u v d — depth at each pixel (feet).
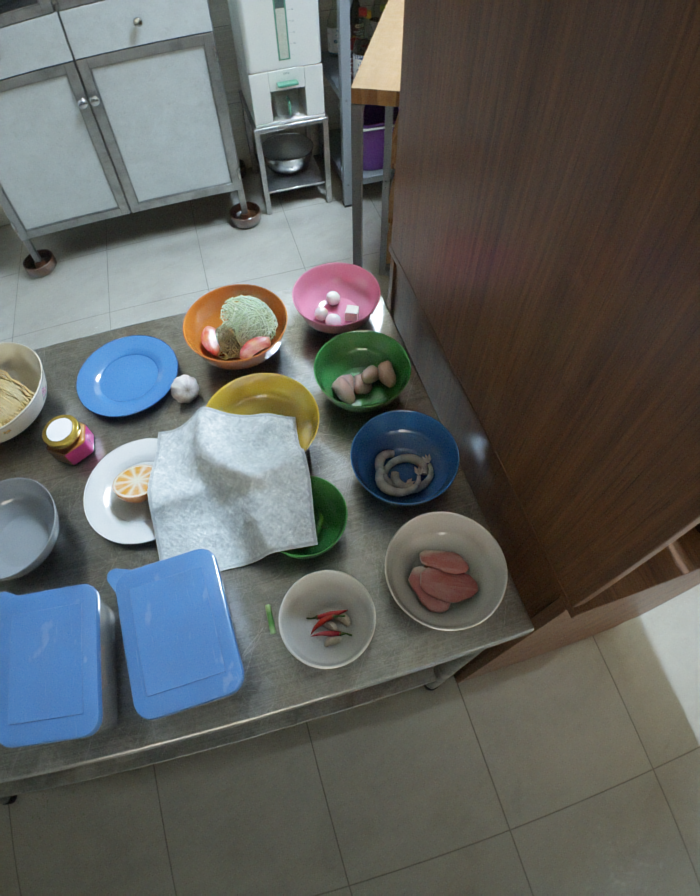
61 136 5.830
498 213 1.839
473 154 1.889
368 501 2.492
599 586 1.815
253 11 5.428
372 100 3.393
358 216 4.209
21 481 2.380
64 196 6.454
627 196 1.215
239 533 2.370
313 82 6.301
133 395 2.812
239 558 2.349
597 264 1.400
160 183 6.726
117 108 5.777
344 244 7.350
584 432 1.679
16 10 4.576
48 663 1.884
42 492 2.391
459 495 2.498
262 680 2.100
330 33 6.708
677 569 2.121
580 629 3.383
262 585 2.299
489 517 2.772
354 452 2.441
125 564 2.358
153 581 2.048
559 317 1.650
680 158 1.027
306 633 2.156
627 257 1.278
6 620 1.969
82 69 5.283
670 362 1.232
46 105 5.487
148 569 2.073
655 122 1.059
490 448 2.471
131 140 6.143
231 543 2.382
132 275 7.139
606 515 1.671
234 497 2.400
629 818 3.855
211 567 2.073
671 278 1.156
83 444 2.561
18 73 5.087
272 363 2.931
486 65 1.622
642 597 2.832
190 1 5.052
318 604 2.215
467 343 2.418
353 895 3.667
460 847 3.820
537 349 1.833
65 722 1.782
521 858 3.758
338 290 3.131
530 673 4.479
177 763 4.168
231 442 2.482
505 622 2.196
